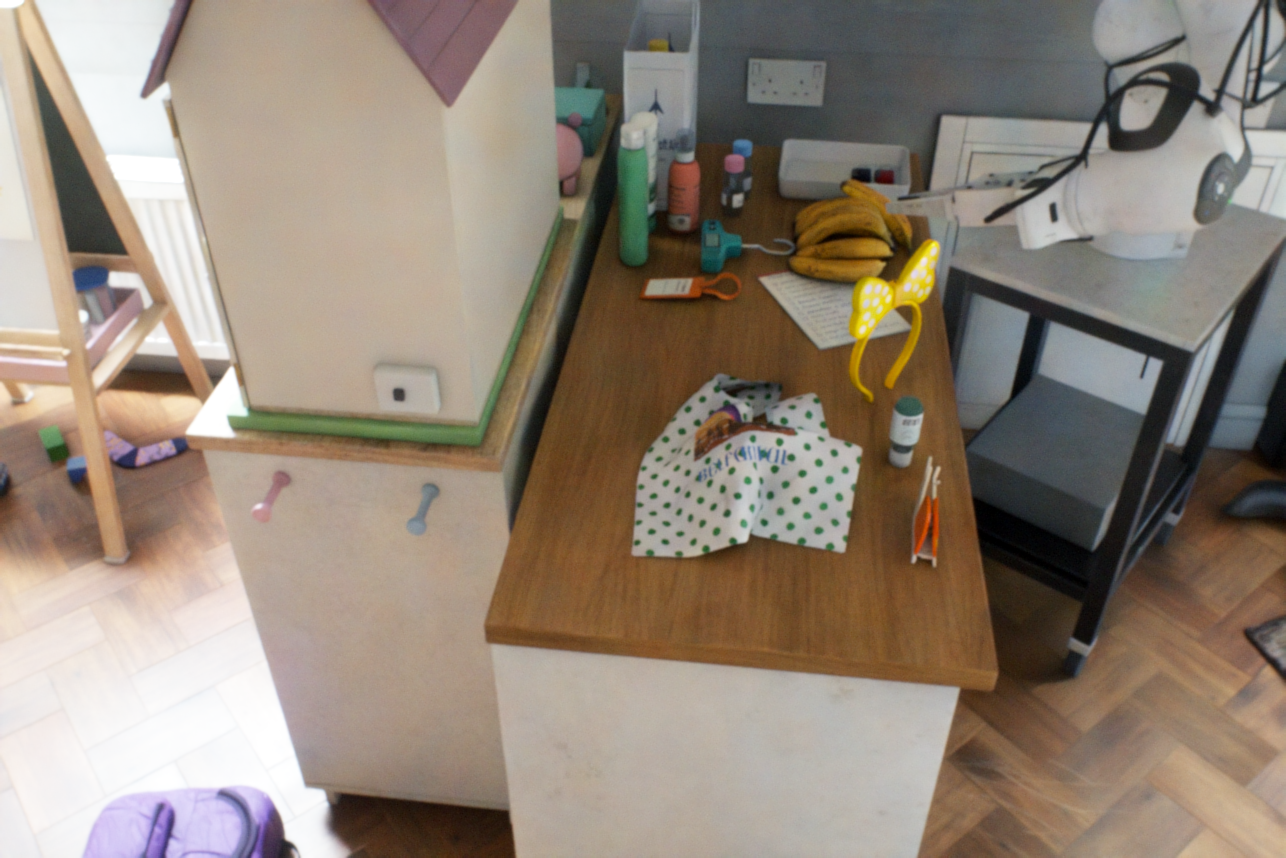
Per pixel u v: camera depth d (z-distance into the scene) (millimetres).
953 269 1844
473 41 1207
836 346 1625
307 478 1439
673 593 1252
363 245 1246
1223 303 1726
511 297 1517
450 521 1454
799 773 1325
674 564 1287
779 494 1333
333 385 1370
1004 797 1902
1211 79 1281
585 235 1902
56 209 2030
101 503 2280
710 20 2181
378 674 1659
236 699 2065
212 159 1205
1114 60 1708
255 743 1991
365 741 1762
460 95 1203
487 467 1380
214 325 2624
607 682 1269
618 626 1215
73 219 2291
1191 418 2572
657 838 1440
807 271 1752
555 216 1787
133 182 2414
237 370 1370
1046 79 2175
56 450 2578
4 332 2138
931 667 1174
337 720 1738
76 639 2178
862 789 1329
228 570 2320
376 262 1257
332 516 1474
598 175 1982
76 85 2430
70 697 2070
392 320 1302
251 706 2053
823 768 1314
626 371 1579
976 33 2136
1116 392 2555
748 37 2192
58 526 2423
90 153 2148
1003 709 2043
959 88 2206
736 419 1415
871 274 1741
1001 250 1853
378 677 1663
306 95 1148
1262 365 2490
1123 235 1820
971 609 1232
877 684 1217
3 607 2242
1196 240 1877
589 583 1264
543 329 1590
